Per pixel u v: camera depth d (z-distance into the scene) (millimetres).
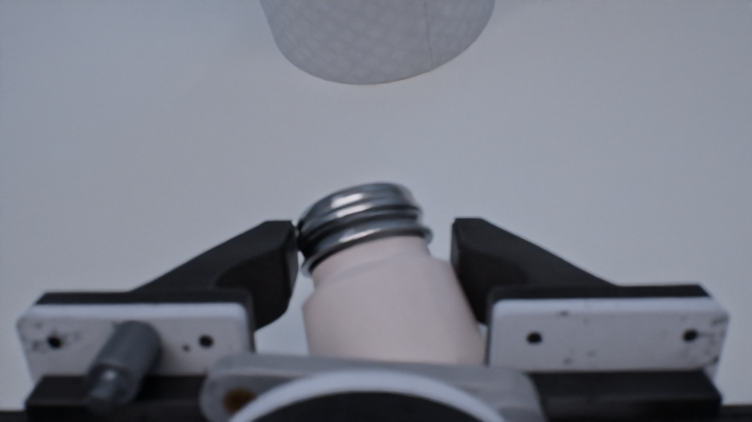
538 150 269
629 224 242
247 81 324
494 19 320
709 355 116
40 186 307
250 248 167
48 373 120
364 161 282
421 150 280
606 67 289
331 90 310
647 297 117
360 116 297
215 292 122
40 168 314
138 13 375
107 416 113
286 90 316
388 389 87
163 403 112
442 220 258
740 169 248
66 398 113
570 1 318
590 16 309
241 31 348
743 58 279
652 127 266
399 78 305
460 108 290
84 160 312
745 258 227
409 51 293
